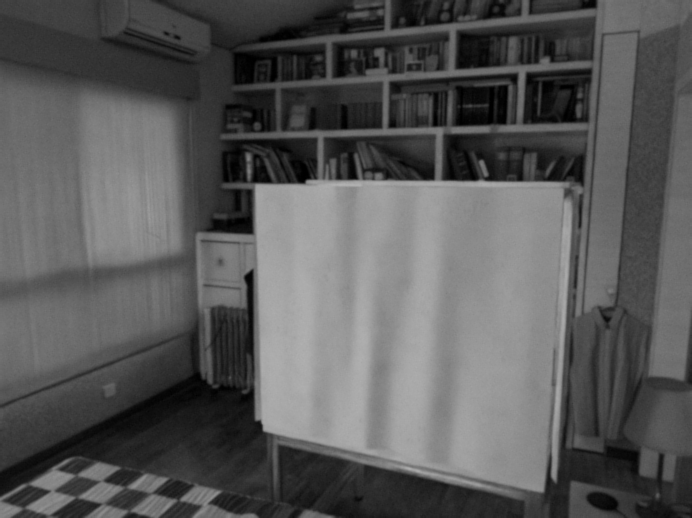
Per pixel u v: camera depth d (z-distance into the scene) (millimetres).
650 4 2856
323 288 1746
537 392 1525
